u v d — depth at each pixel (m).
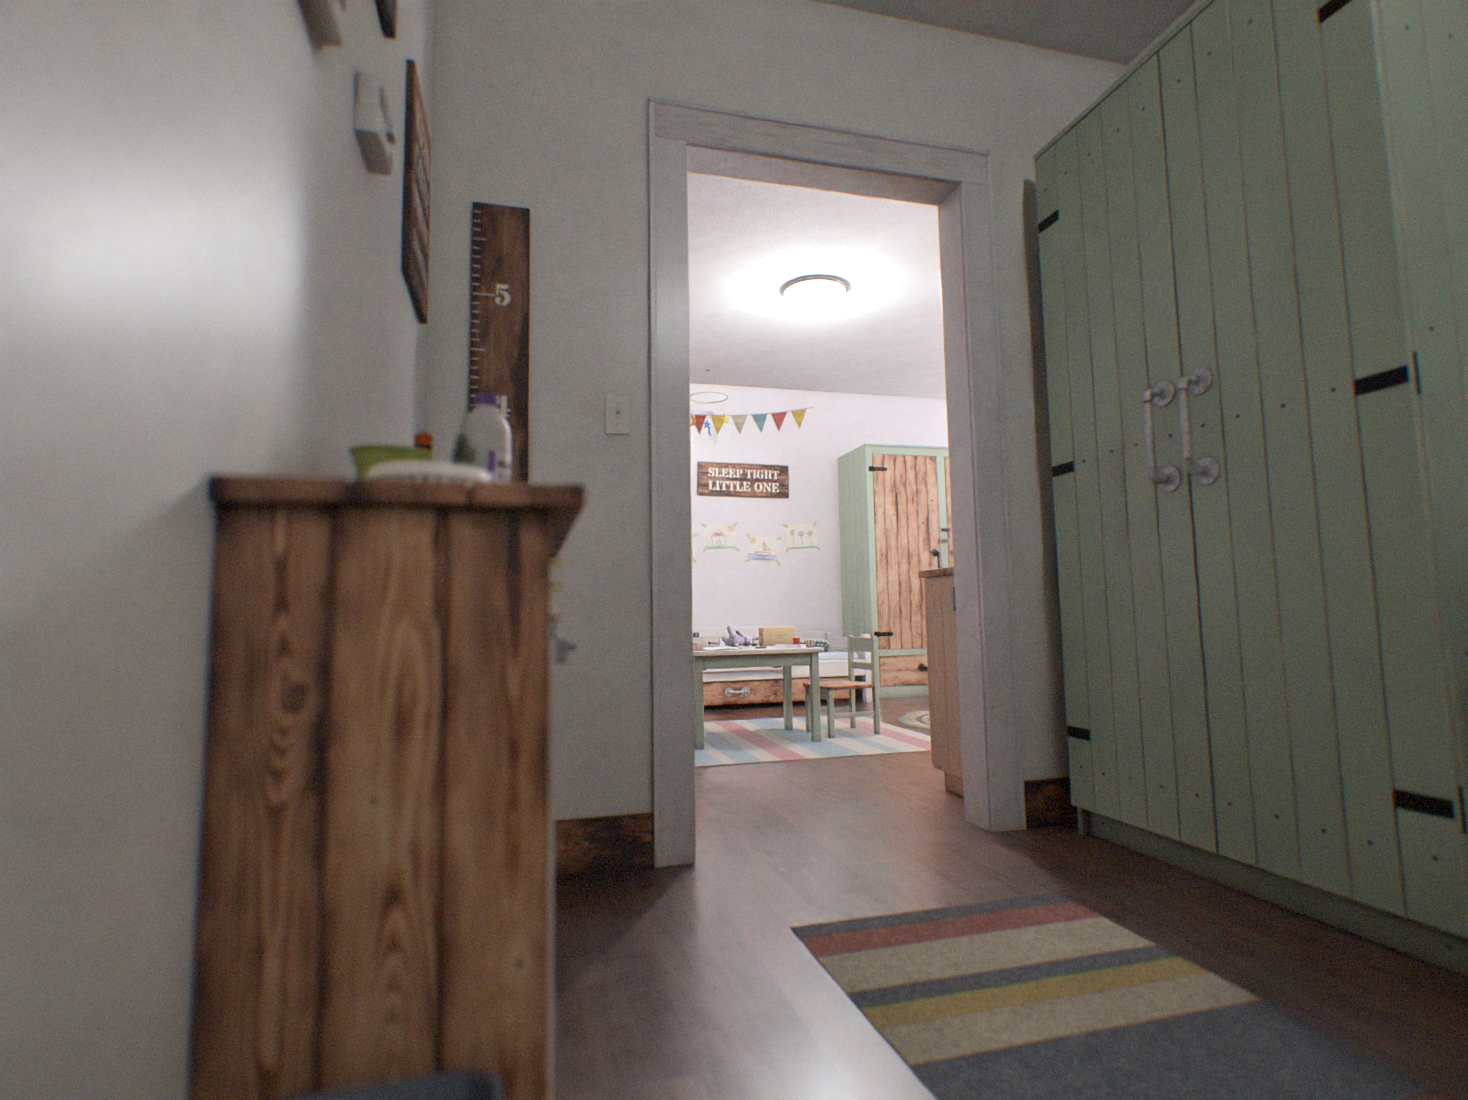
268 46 0.765
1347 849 1.529
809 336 5.418
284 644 0.644
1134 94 2.079
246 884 0.620
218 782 0.622
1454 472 1.429
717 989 1.377
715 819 2.525
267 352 0.770
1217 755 1.813
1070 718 2.301
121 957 0.499
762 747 3.860
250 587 0.641
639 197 2.237
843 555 6.574
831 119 2.429
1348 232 1.534
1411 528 1.421
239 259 0.692
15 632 0.392
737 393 6.561
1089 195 2.243
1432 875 1.383
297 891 0.629
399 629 0.668
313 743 0.642
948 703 2.847
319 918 0.632
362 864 0.643
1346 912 1.575
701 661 3.874
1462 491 1.429
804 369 6.148
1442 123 1.514
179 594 0.578
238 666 0.633
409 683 0.666
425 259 1.824
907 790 2.887
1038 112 2.645
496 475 1.148
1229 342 1.792
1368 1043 1.172
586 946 1.567
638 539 2.139
